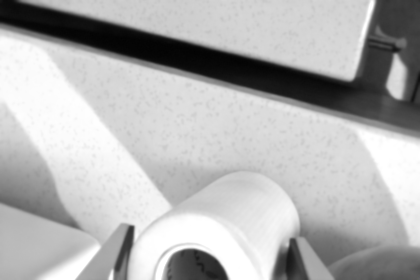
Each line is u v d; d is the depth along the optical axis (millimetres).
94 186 255
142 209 250
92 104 251
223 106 235
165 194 246
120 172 251
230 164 236
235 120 234
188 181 242
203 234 163
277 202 207
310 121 225
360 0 281
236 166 236
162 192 246
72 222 260
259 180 220
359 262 184
